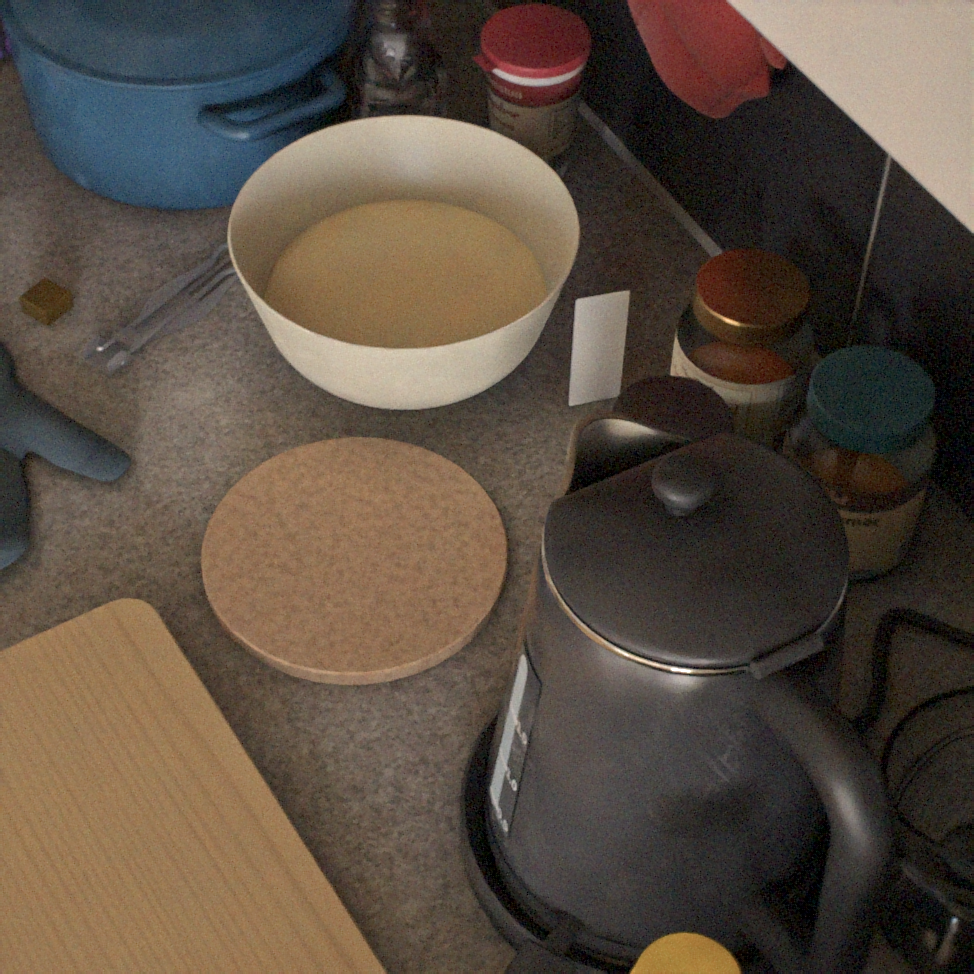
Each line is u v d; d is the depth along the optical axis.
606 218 1.198
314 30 1.147
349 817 0.915
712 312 0.987
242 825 0.893
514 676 0.809
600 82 1.234
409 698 0.961
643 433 0.797
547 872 0.832
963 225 0.946
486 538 1.016
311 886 0.873
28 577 1.007
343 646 0.968
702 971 0.701
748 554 0.736
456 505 1.030
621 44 1.191
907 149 0.387
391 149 1.118
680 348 1.020
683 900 0.811
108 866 0.878
